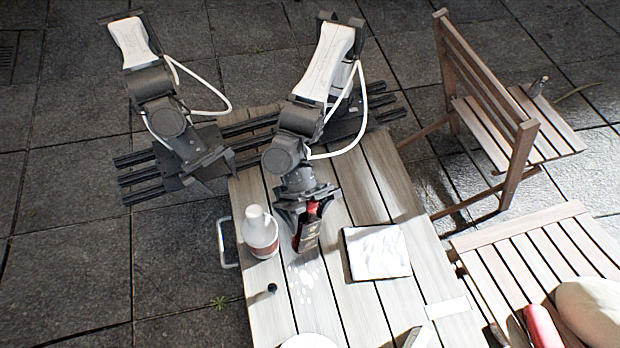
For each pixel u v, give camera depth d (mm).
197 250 1478
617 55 2134
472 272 1026
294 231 728
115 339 1303
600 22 2284
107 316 1341
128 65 641
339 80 912
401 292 898
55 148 1719
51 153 1704
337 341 838
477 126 1270
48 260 1444
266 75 1998
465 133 1819
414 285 908
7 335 1314
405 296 893
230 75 1991
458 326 860
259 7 2303
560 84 2013
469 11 2331
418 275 921
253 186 1042
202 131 1096
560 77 2041
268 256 908
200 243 1494
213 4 2308
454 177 1685
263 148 1111
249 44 2123
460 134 1705
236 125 1119
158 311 1355
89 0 2303
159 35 2146
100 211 1558
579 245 1075
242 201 1016
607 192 1664
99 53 2058
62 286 1393
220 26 2199
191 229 1524
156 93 629
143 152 1060
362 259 930
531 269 1035
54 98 1879
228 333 1321
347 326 855
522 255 1055
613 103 1945
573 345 939
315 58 681
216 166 1033
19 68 1980
